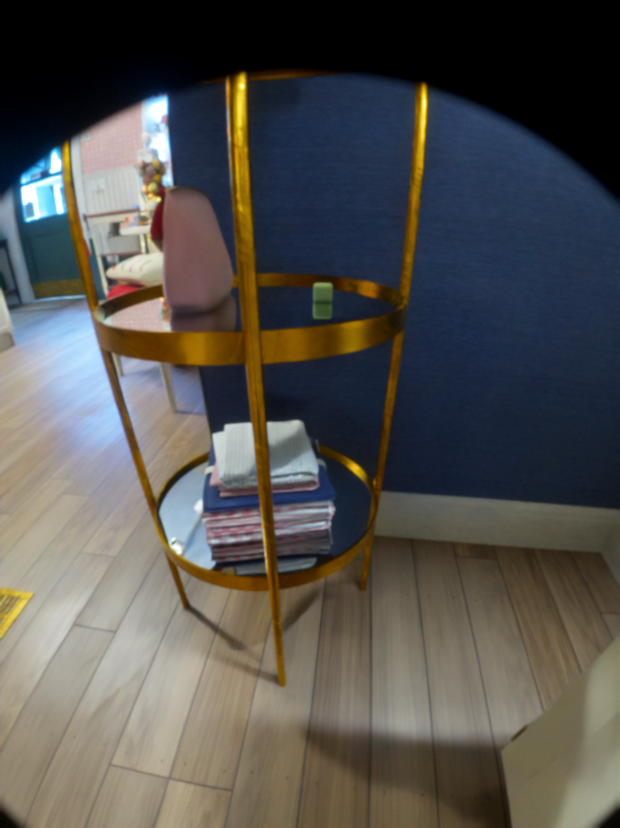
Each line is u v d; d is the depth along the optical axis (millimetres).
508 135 472
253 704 666
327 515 585
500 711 648
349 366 752
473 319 666
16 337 2800
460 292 640
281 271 656
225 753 599
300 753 601
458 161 515
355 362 745
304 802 543
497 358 703
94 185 3364
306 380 781
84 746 593
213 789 555
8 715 620
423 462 870
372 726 636
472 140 490
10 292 4148
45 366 2152
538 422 772
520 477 862
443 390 758
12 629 767
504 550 967
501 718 638
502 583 882
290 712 656
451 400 769
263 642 765
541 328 656
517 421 777
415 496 925
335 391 788
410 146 511
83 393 1788
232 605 835
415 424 813
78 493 1154
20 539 989
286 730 631
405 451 857
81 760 575
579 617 799
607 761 285
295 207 588
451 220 571
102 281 3756
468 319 667
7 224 3594
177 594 857
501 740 608
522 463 838
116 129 2994
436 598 850
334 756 598
